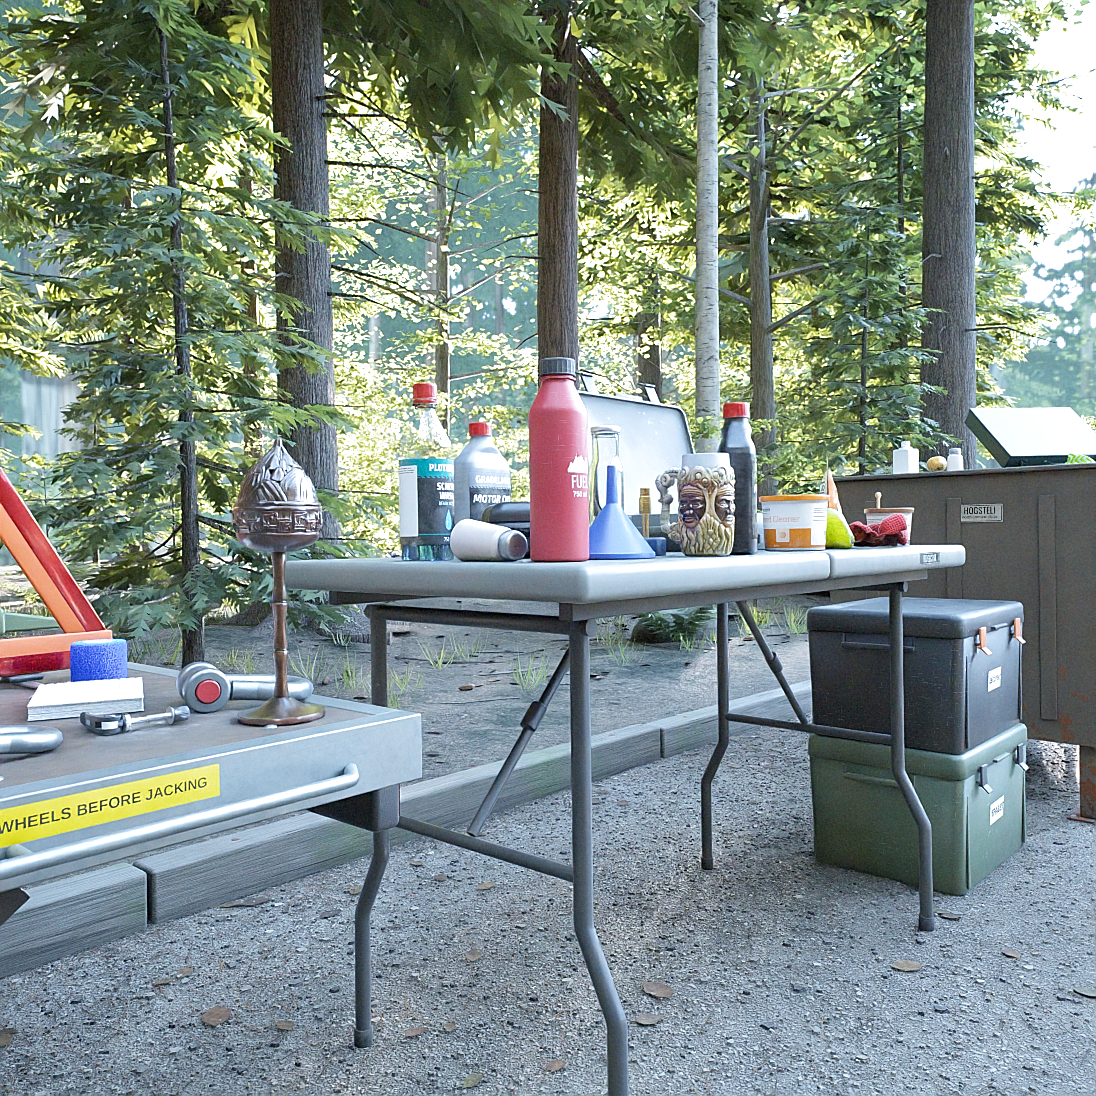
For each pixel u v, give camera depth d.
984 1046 1.442
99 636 1.138
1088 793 2.526
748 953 1.752
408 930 1.872
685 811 2.632
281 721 0.821
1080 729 2.521
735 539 1.356
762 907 1.954
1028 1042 1.453
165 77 4.112
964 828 2.013
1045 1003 1.570
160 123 3.895
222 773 0.718
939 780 2.024
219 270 4.422
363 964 1.452
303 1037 1.487
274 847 2.121
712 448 7.866
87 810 0.645
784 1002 1.572
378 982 1.660
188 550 4.090
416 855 2.305
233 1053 1.445
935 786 2.030
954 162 9.939
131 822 0.667
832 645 2.176
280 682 0.852
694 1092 1.327
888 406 8.268
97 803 0.650
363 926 1.451
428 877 2.156
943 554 1.798
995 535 2.650
